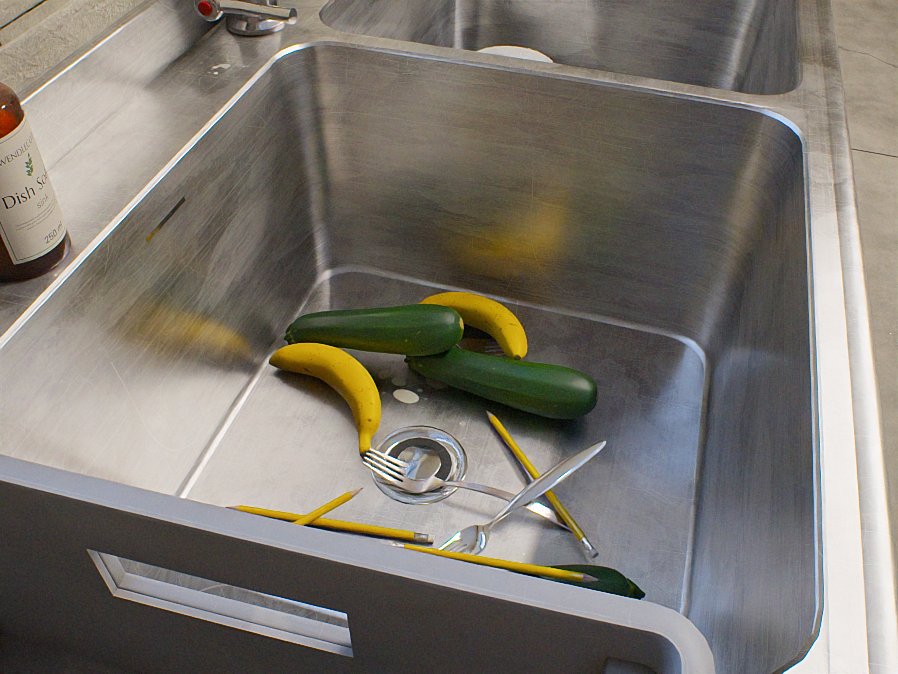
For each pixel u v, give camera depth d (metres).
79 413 0.579
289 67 0.786
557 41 1.279
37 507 0.253
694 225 0.803
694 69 1.245
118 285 0.597
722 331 0.834
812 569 0.398
